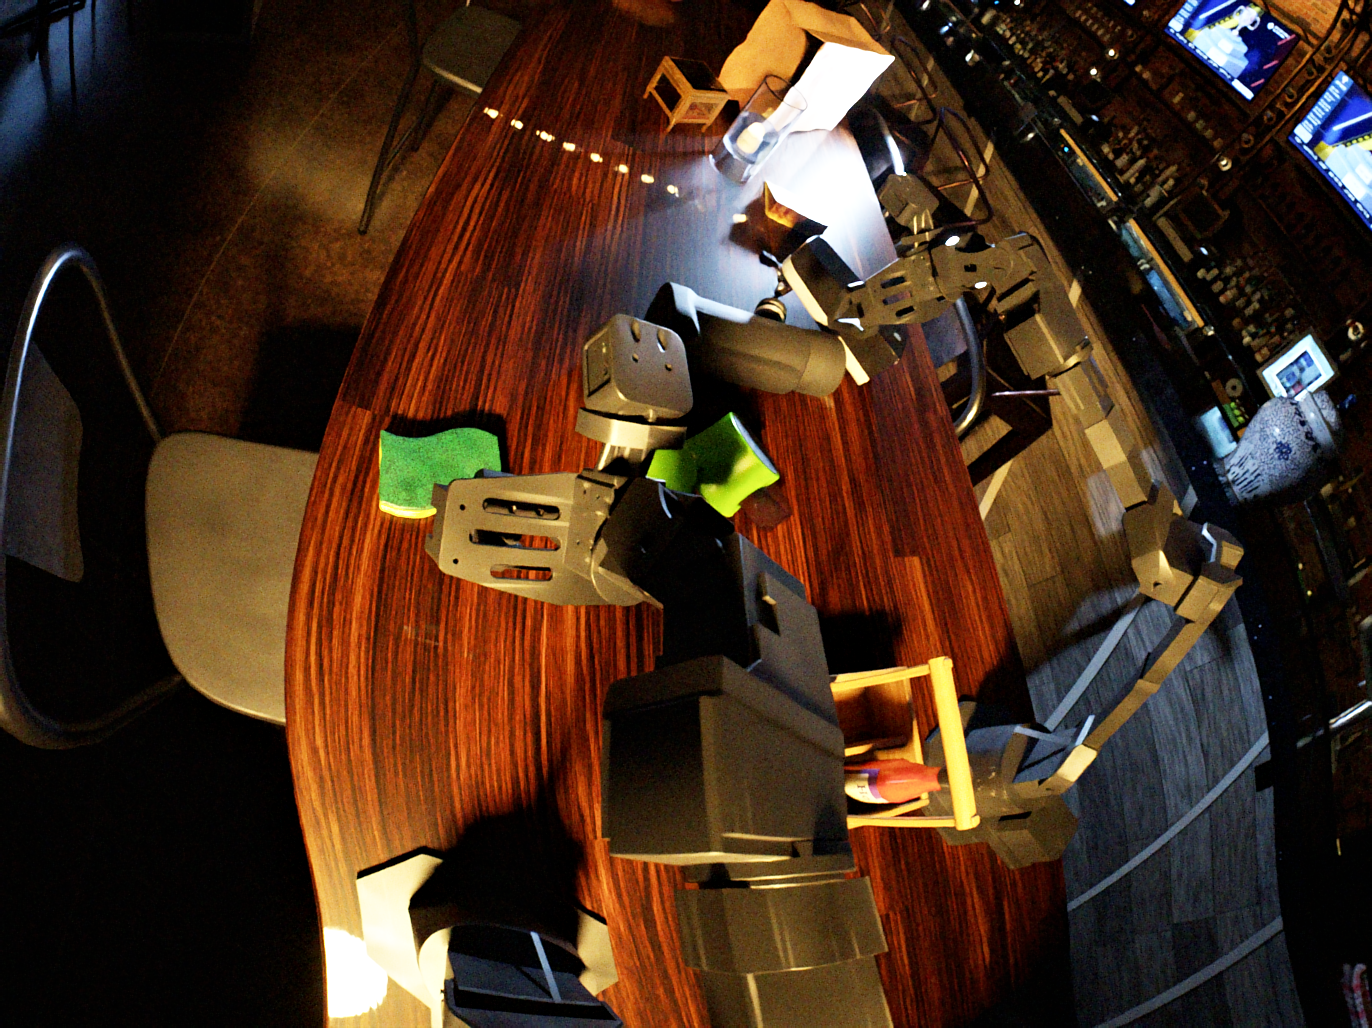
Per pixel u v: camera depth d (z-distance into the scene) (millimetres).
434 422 437
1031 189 2063
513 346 544
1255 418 1169
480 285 566
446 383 470
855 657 503
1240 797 540
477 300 551
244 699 229
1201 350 3616
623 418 237
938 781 296
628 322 261
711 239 865
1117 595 1364
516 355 539
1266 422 1104
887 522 672
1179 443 1253
